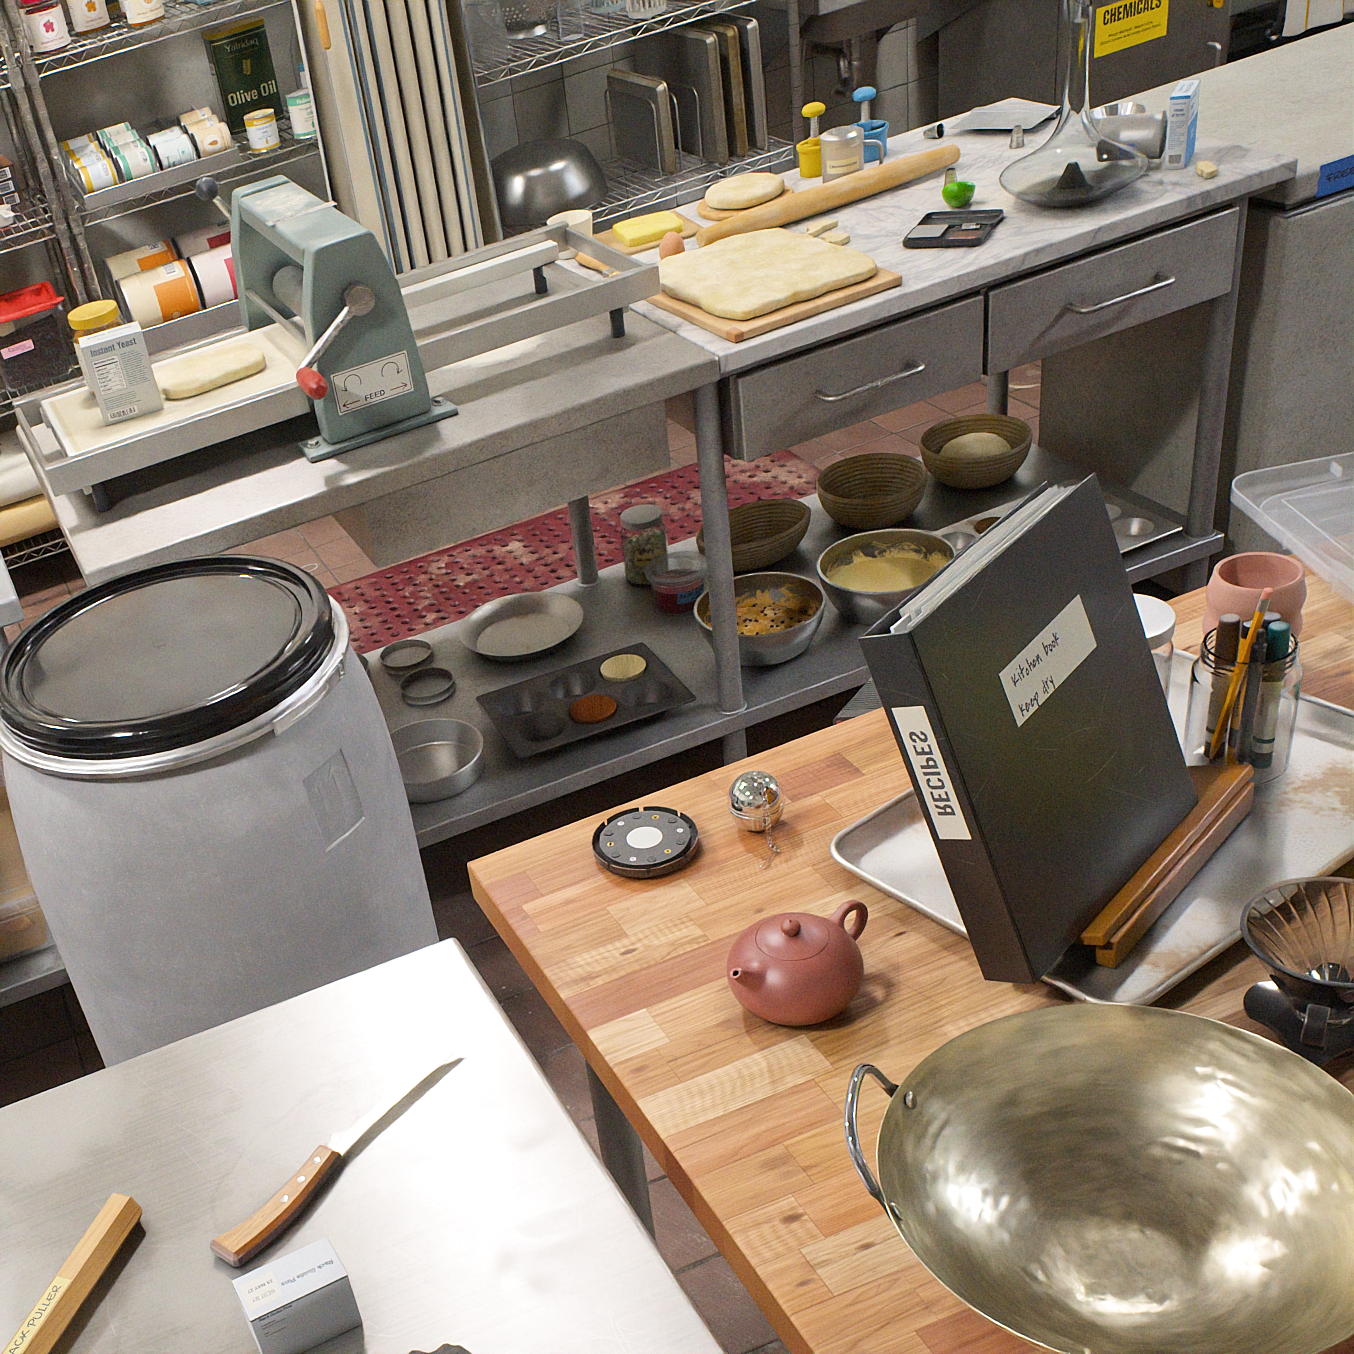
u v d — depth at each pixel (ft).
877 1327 3.479
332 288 7.634
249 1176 4.285
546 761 9.303
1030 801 3.966
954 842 3.929
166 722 5.901
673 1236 7.481
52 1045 9.575
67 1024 9.696
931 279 8.125
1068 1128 3.688
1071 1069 3.715
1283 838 4.364
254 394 8.101
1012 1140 3.687
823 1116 3.973
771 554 10.349
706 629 9.468
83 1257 4.065
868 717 5.243
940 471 10.637
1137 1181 3.597
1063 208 8.492
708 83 13.875
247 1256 4.034
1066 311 8.429
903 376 8.185
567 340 8.569
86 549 7.793
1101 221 8.234
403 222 13.002
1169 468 10.088
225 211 8.815
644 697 9.548
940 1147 3.641
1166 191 8.361
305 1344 3.787
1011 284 8.268
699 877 4.796
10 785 6.489
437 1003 4.661
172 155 12.792
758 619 9.697
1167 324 9.681
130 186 12.810
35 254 14.492
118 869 6.193
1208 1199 3.508
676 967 4.510
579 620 10.273
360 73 12.274
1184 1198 3.535
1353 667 4.896
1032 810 3.971
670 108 14.672
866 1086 4.018
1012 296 8.290
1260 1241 3.385
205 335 13.592
